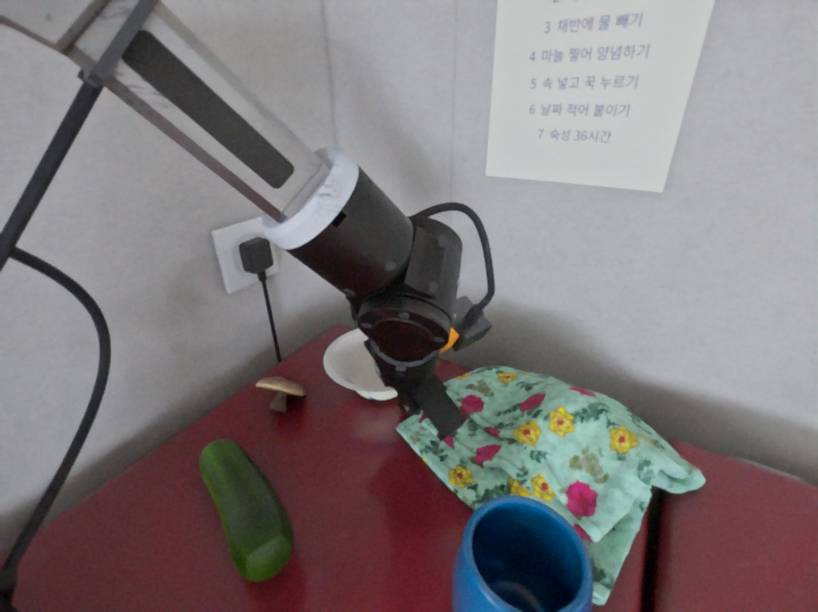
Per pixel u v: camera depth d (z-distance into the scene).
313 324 0.679
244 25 0.458
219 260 0.494
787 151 0.366
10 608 0.221
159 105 0.142
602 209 0.467
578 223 0.488
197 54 0.141
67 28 0.119
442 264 0.234
